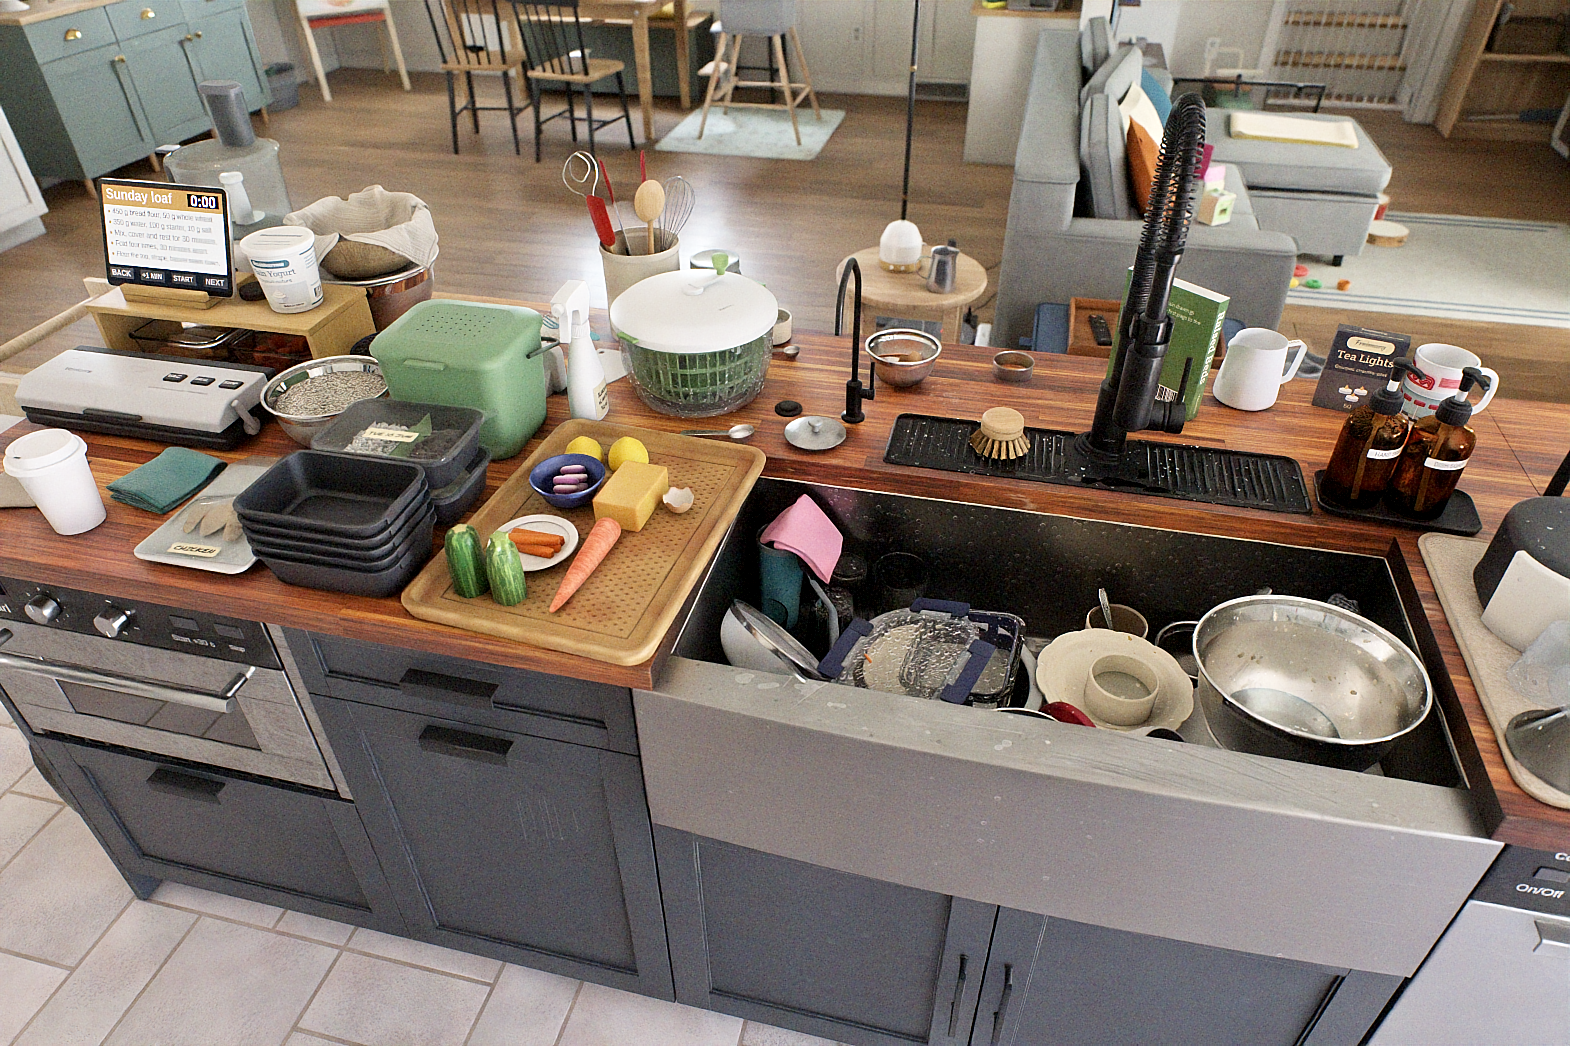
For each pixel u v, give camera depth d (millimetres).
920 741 1111
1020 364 1716
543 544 1293
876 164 5473
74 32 4862
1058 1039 1473
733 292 1566
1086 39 4239
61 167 5050
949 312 2833
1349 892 1084
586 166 5501
